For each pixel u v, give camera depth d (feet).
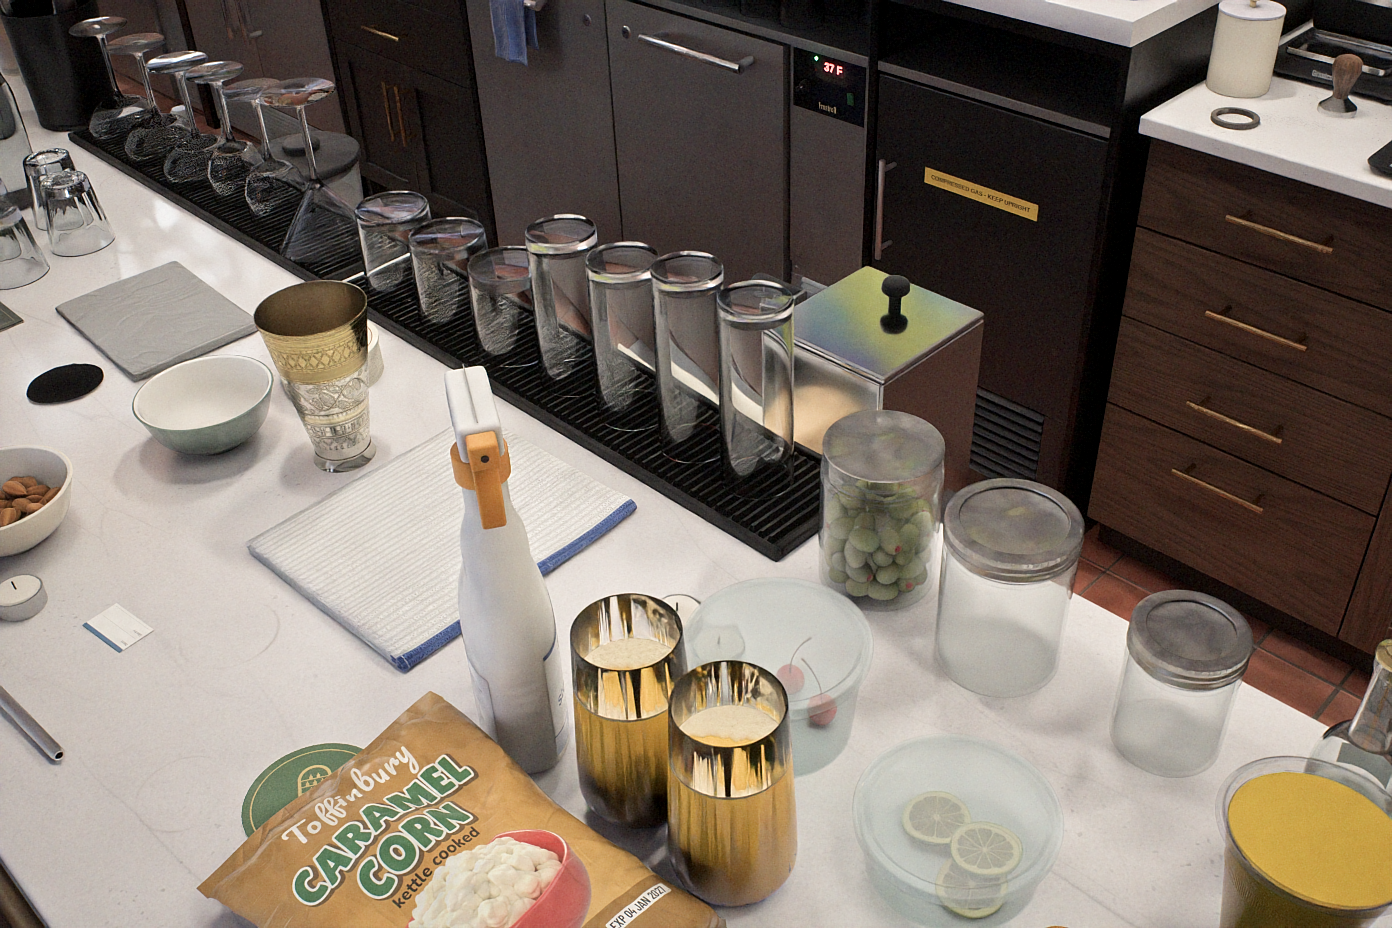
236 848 2.709
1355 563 7.191
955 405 4.135
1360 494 6.984
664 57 9.146
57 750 2.891
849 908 2.550
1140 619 2.686
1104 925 2.498
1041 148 7.314
